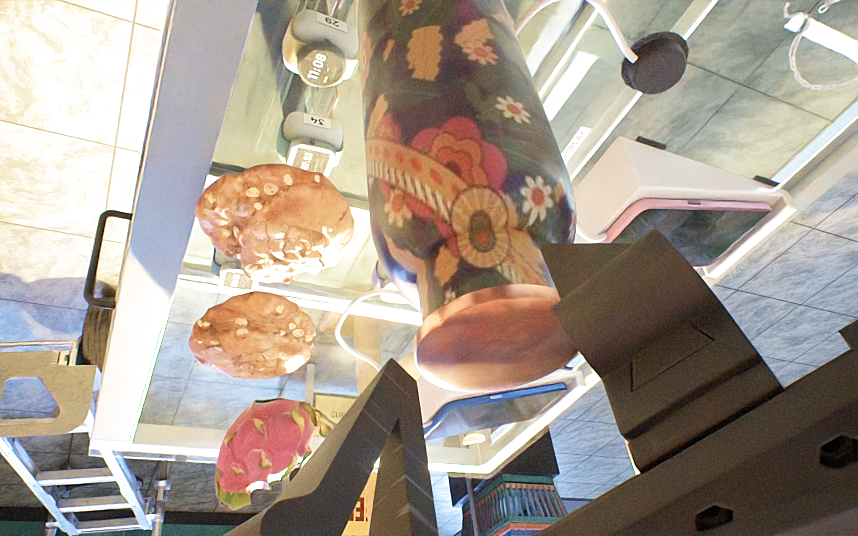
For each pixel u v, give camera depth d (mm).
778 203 534
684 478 77
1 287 1921
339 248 487
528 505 2894
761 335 2729
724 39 1578
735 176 513
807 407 73
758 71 1666
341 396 2407
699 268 645
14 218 1725
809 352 2905
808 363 2988
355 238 1954
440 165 223
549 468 2800
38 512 3104
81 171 1635
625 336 96
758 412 77
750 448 74
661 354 93
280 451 646
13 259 1839
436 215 221
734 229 533
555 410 758
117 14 1342
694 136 1811
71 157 1599
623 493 82
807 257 2333
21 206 1697
